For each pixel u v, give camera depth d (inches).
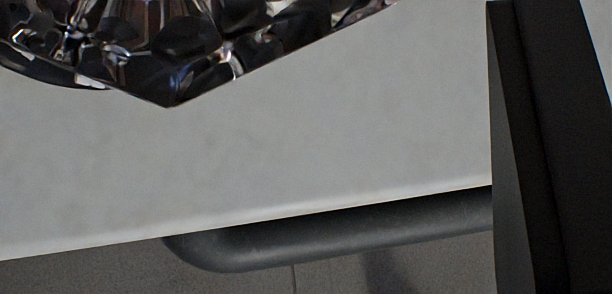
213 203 8.32
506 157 3.63
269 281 45.35
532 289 3.00
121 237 8.21
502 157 3.81
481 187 13.86
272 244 13.18
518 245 3.38
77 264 43.53
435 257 46.92
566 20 3.74
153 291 44.29
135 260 44.05
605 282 2.80
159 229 8.26
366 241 13.48
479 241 47.33
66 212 8.08
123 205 8.17
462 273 47.25
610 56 8.99
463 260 47.22
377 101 8.56
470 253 47.27
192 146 8.26
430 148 8.68
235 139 8.33
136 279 44.10
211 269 13.18
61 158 8.05
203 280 44.72
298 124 8.43
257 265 13.24
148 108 8.17
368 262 46.26
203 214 8.31
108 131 8.11
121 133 8.13
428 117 8.66
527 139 3.36
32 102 7.97
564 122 3.32
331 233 13.34
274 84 8.37
